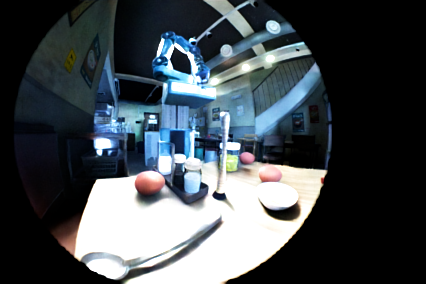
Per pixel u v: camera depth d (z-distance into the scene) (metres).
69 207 0.265
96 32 0.572
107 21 0.665
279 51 0.922
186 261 0.053
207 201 0.177
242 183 0.230
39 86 0.179
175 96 0.492
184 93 0.467
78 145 0.729
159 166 0.315
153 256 0.052
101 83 2.766
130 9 0.737
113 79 2.501
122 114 5.018
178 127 0.673
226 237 0.081
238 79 2.606
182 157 0.255
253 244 0.051
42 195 0.129
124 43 1.475
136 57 1.982
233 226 0.098
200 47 1.663
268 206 0.100
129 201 0.170
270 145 1.152
